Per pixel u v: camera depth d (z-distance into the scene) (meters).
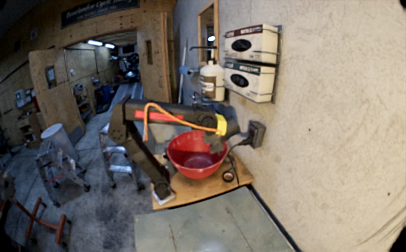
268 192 0.498
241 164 0.687
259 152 0.548
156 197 0.491
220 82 0.687
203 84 0.703
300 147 0.339
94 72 4.015
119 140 0.313
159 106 0.326
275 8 0.303
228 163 0.695
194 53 1.228
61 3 1.017
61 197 0.961
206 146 0.739
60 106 1.675
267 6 0.329
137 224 0.372
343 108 0.196
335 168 0.218
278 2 0.281
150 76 2.168
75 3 1.219
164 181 0.434
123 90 4.802
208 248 0.310
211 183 0.584
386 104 0.084
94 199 1.140
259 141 0.506
